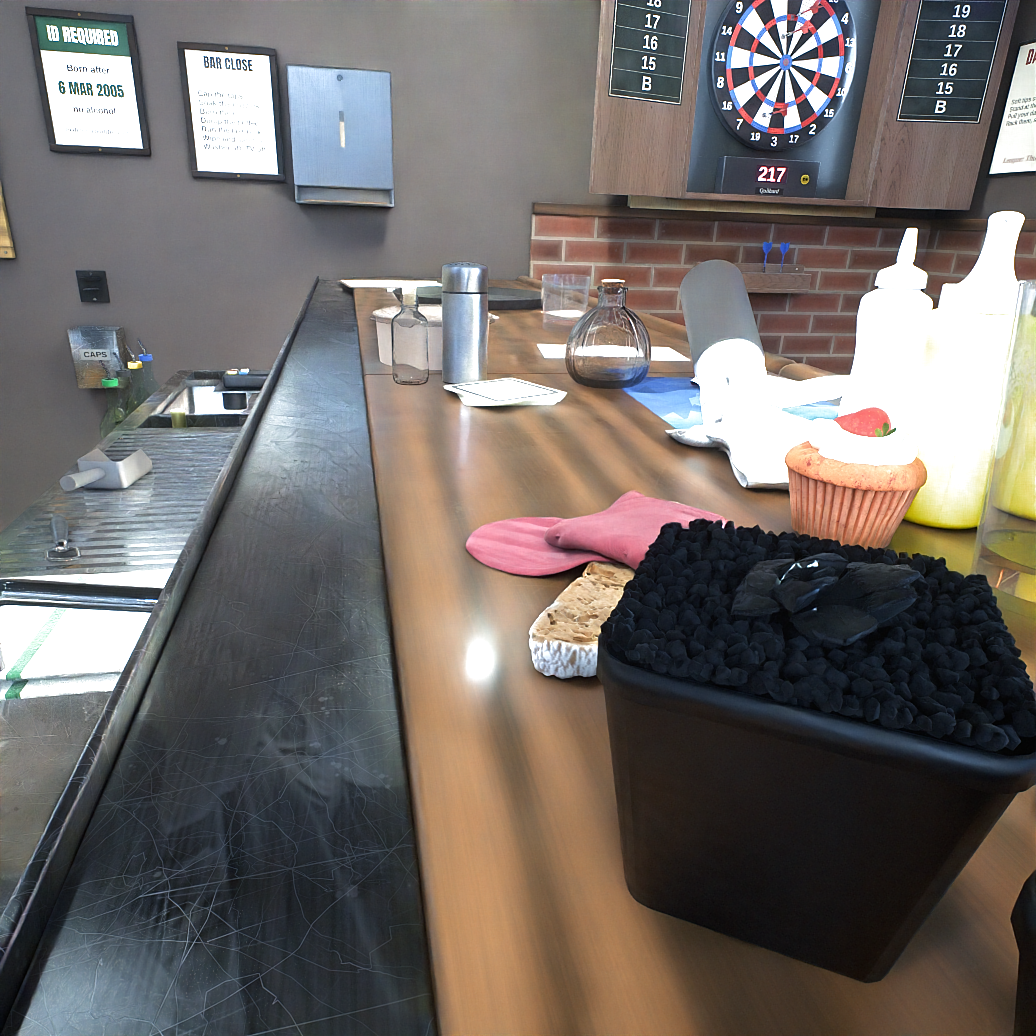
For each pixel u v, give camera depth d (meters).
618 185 2.189
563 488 0.504
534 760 0.247
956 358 0.421
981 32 2.241
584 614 0.315
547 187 2.345
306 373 0.907
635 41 2.061
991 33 2.241
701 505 0.482
